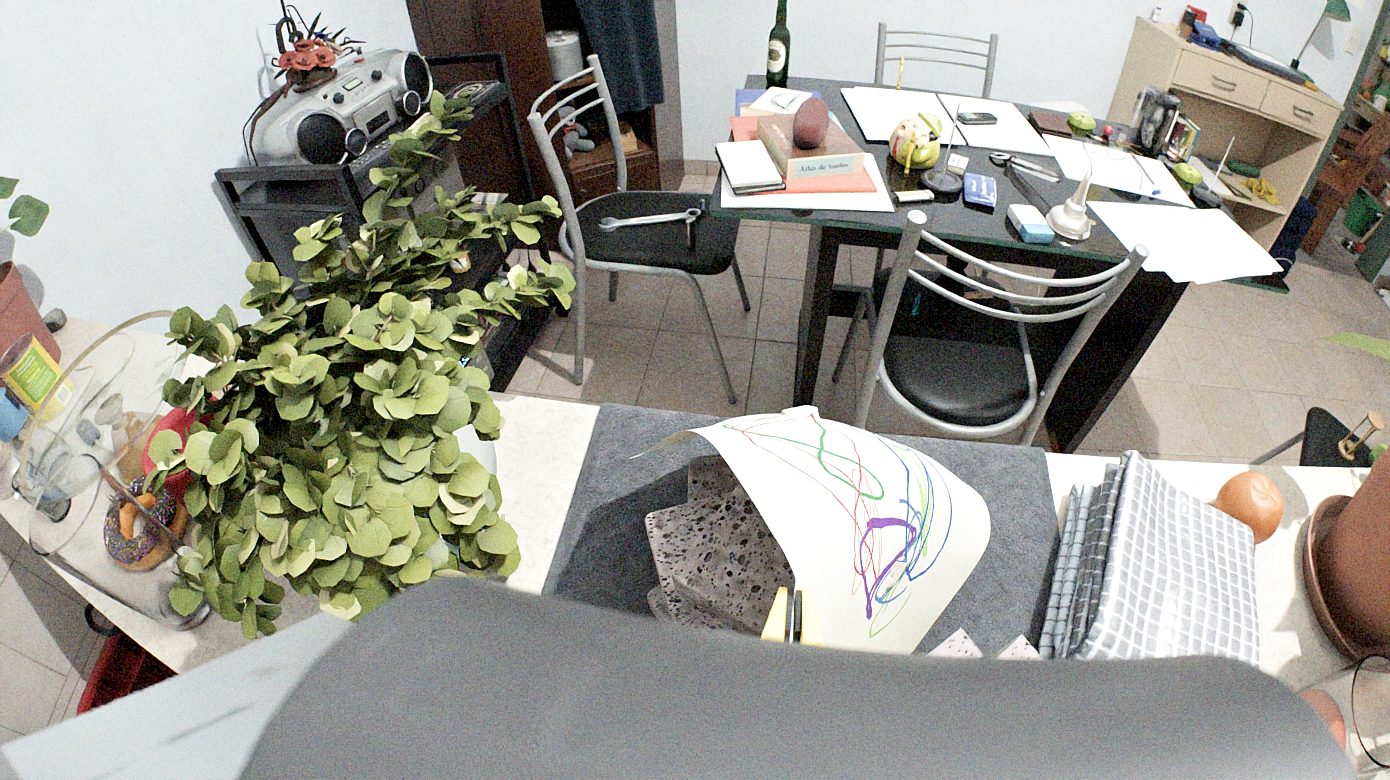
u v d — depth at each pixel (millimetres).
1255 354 1637
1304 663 262
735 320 1836
